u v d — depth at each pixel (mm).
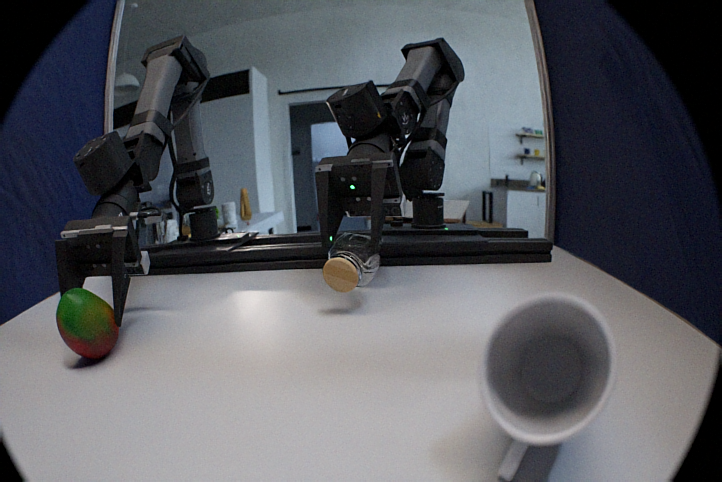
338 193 441
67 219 601
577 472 147
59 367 280
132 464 172
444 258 590
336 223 441
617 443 156
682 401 163
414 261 596
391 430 217
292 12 3622
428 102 527
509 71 3751
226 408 244
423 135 585
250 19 3642
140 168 398
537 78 3733
